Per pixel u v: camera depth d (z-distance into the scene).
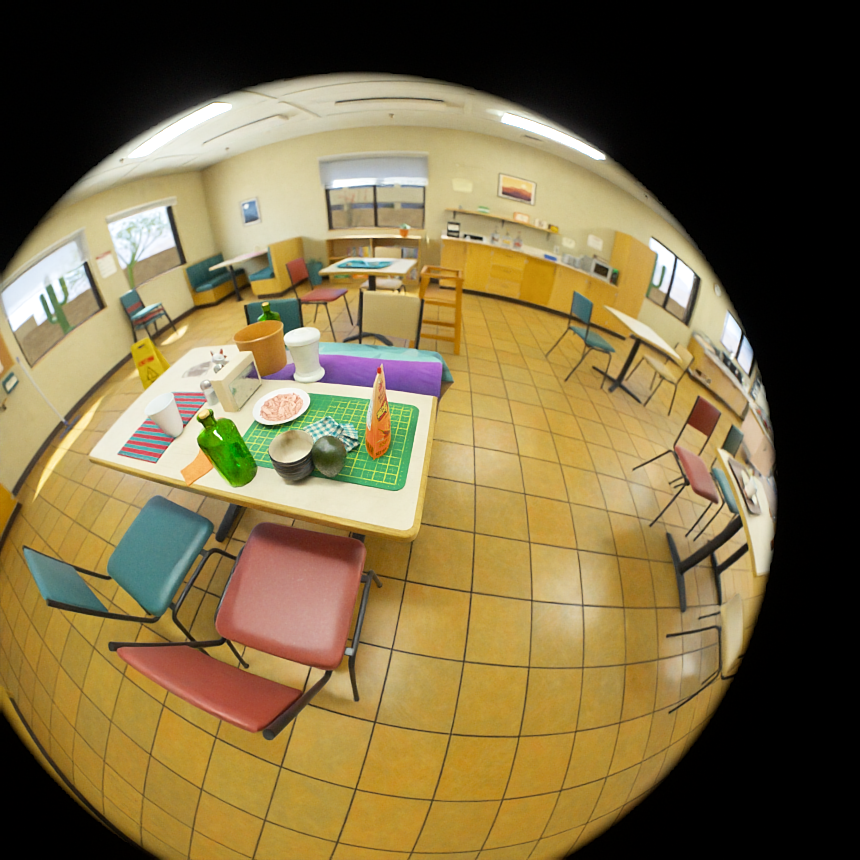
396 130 1.775
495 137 1.428
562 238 2.540
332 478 0.601
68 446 2.063
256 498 0.585
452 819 0.565
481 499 1.425
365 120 1.530
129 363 3.082
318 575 0.787
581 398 1.969
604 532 1.240
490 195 2.429
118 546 0.857
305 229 3.582
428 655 1.007
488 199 2.501
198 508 1.488
